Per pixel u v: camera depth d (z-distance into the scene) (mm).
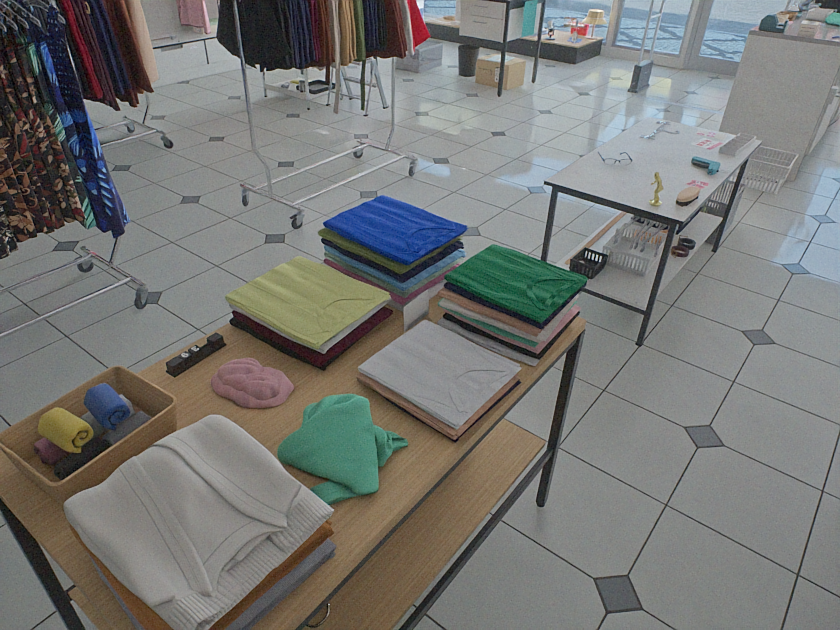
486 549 1888
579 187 2587
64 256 3281
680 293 3113
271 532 945
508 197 4029
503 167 4457
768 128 4312
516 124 5269
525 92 6097
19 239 2392
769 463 2198
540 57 7318
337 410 1168
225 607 843
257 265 3248
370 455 1135
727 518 2001
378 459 1163
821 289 3175
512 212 3845
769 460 2210
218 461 1026
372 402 1331
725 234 3662
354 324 1451
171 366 1371
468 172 4364
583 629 1691
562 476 2129
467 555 1559
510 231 3632
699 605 1755
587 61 7248
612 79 6588
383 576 1483
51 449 1132
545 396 2461
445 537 1575
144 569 860
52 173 2411
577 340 1618
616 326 2866
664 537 1937
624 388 2511
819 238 3646
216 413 1293
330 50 3302
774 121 4271
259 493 988
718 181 2674
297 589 976
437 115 5426
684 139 3117
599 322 2890
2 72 2184
